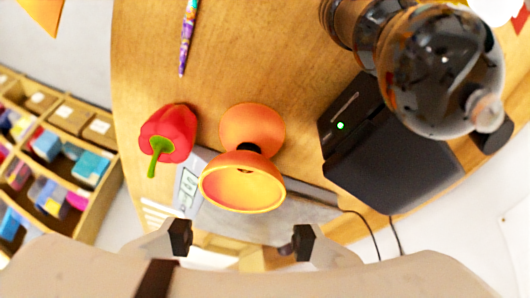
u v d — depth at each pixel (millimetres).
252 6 188
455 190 326
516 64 160
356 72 241
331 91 266
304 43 219
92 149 1064
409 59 50
